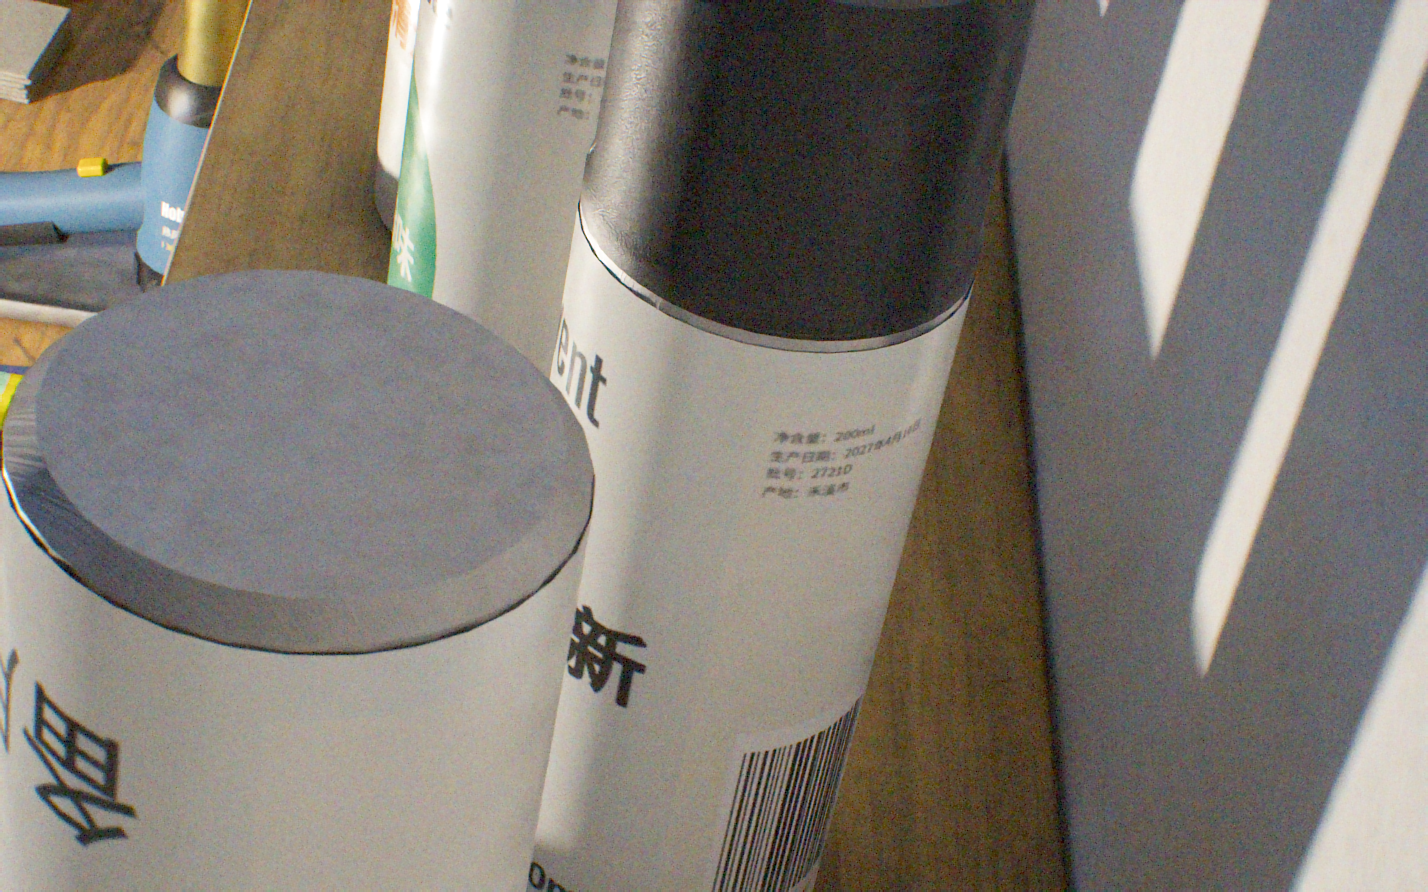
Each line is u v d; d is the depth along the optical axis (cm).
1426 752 35.3
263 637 26.4
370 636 26.6
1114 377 56.3
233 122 67.8
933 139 38.2
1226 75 50.7
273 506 27.4
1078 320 60.7
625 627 43.2
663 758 44.4
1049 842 53.6
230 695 26.7
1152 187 55.4
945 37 37.3
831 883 51.9
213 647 26.4
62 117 192.9
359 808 27.9
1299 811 40.1
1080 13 65.6
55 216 175.0
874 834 53.1
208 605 26.4
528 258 50.0
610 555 42.7
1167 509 50.4
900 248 39.2
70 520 26.9
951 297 40.6
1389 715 36.9
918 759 54.8
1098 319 58.6
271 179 66.2
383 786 27.8
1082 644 55.7
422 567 27.0
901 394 41.0
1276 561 43.1
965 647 57.5
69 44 199.9
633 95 39.0
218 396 28.5
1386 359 39.2
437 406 28.9
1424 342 37.7
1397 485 37.9
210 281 29.9
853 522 42.2
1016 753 55.4
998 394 64.3
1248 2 49.9
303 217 65.3
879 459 41.6
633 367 40.7
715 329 39.7
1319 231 43.4
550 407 29.2
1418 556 36.7
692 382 40.3
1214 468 47.6
